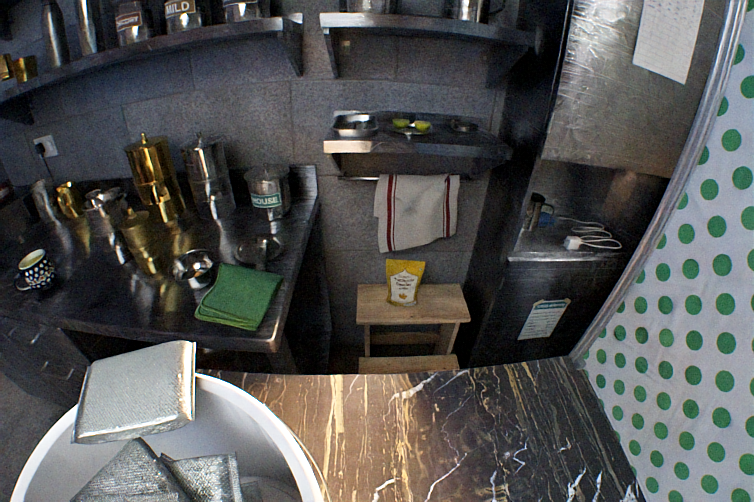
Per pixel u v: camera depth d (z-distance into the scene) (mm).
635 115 585
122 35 486
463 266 1218
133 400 174
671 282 339
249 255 684
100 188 856
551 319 1027
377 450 409
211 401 230
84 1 420
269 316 540
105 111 720
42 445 134
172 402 180
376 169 950
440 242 1139
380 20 508
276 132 852
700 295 288
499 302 946
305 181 931
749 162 210
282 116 824
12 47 485
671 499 260
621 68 518
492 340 1073
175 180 782
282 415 443
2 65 434
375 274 1215
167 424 170
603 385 464
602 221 1056
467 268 1226
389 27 518
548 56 567
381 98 816
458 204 1044
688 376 291
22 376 675
